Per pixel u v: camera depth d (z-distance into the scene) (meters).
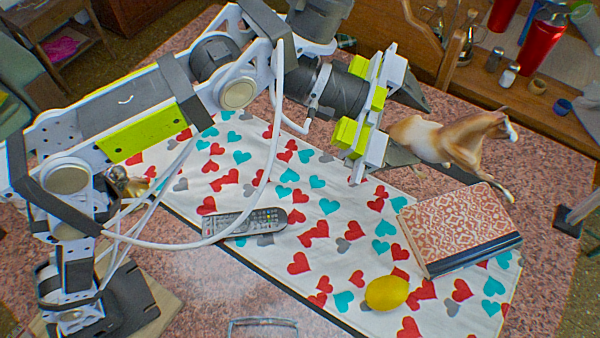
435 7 1.278
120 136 0.331
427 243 0.692
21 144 0.326
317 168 0.835
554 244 0.713
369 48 1.106
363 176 0.428
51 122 0.347
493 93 1.039
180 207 0.789
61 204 0.345
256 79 0.367
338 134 0.410
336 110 0.434
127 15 2.247
